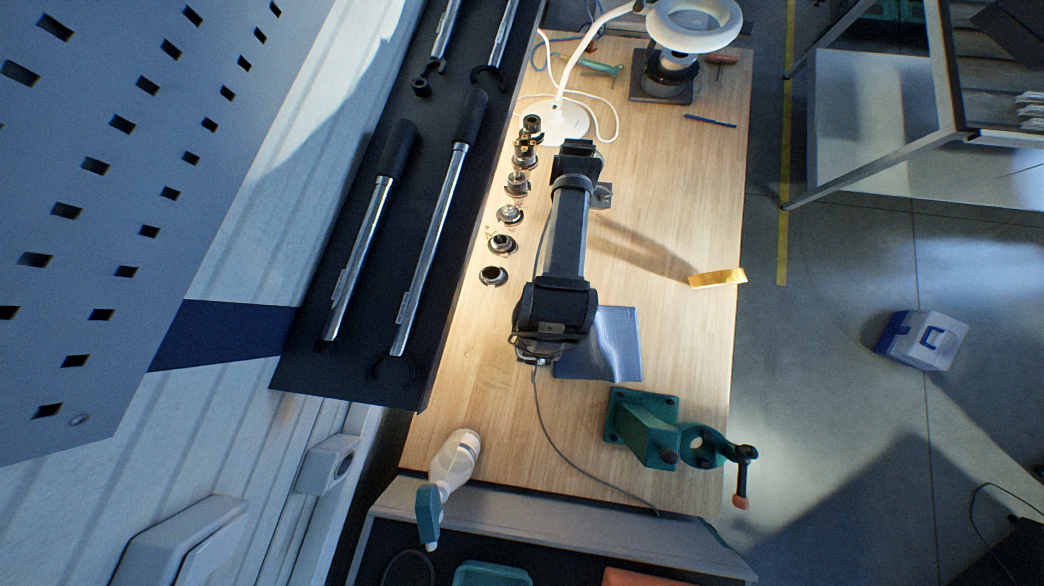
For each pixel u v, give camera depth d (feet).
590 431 2.234
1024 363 5.067
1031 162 5.111
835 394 4.989
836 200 5.824
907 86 5.514
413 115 1.490
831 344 5.181
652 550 1.803
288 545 1.561
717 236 2.588
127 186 0.631
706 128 2.848
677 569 1.756
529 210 2.669
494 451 2.210
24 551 0.647
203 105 0.728
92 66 0.551
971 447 4.776
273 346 1.172
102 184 0.596
